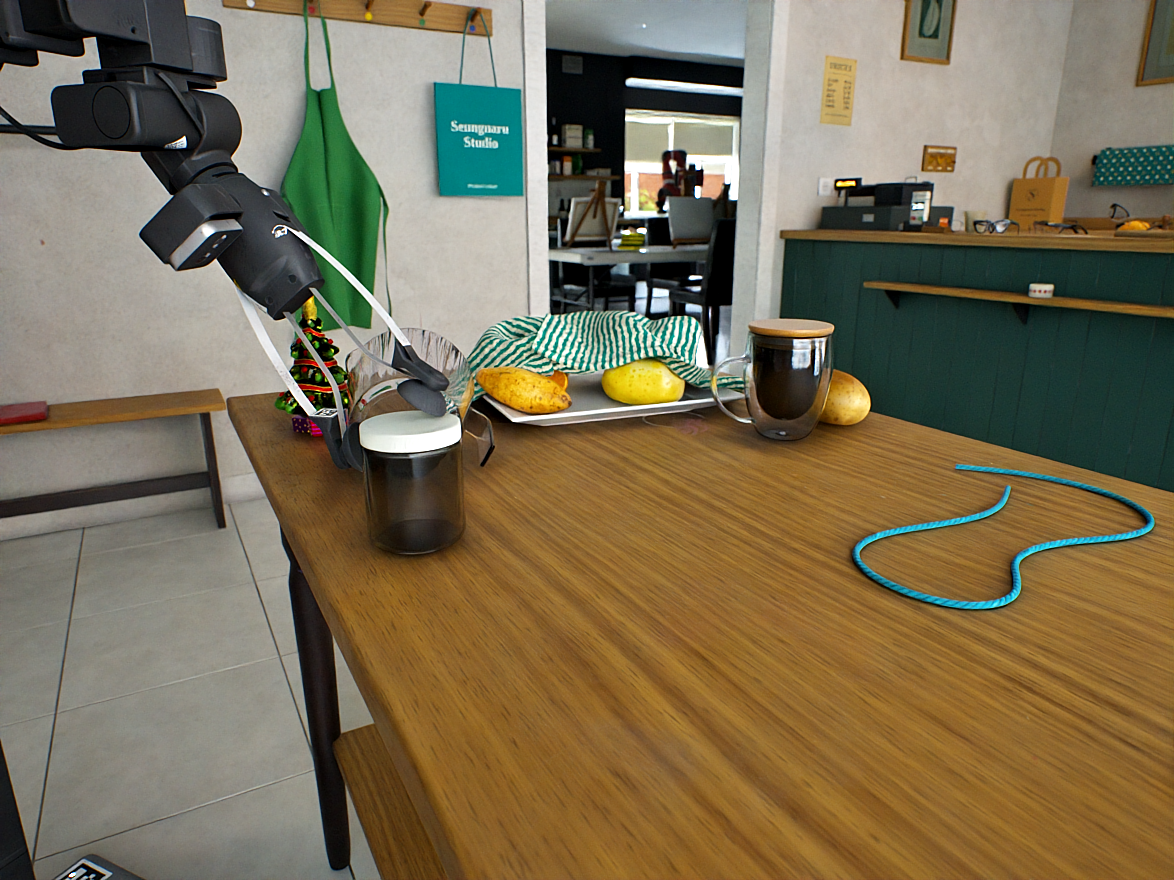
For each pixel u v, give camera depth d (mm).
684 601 499
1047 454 2770
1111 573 536
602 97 8824
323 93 2568
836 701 396
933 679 415
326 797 1188
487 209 2998
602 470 752
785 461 779
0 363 2372
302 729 1570
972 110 4166
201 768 1461
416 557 563
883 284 3150
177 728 1574
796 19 3474
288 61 2548
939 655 437
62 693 1689
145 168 2429
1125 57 4161
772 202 3640
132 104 496
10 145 2257
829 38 3589
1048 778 342
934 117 4041
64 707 1641
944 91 4030
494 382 905
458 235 2967
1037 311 2730
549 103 8539
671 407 926
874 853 302
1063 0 4302
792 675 419
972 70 4091
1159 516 636
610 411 886
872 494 687
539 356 940
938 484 712
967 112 4151
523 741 367
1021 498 677
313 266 571
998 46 4142
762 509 653
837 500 673
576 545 583
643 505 662
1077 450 2677
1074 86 4402
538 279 3155
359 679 443
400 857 956
